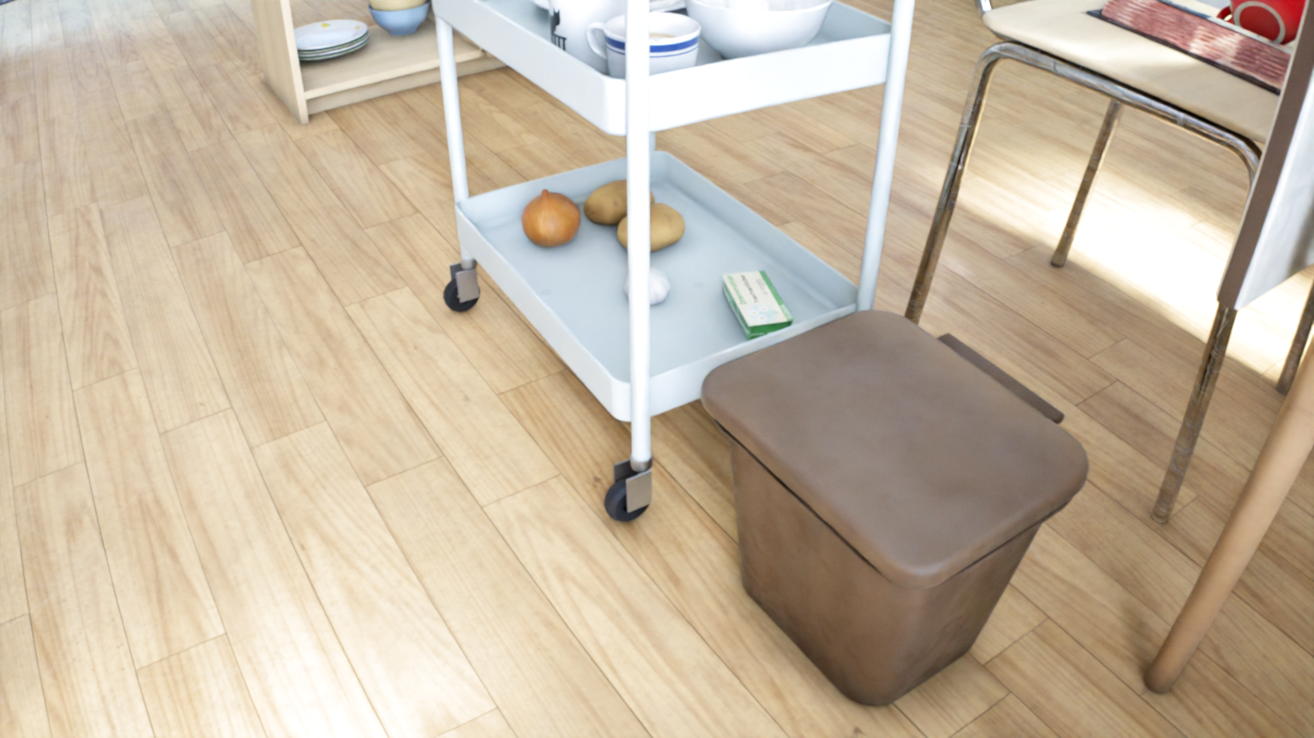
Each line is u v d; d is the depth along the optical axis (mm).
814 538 754
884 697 809
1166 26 925
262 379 1178
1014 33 910
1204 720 797
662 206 1182
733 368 809
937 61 2124
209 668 837
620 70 775
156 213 1542
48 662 826
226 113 1878
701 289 1125
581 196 1292
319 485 1033
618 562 957
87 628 862
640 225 796
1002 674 849
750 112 1843
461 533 983
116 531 966
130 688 812
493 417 1127
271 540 967
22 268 1403
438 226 1481
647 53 708
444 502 1018
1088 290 1366
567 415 1132
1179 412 1147
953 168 1043
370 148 1714
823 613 796
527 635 885
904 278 1377
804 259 1116
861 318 869
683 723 813
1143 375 1206
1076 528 993
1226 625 883
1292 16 885
